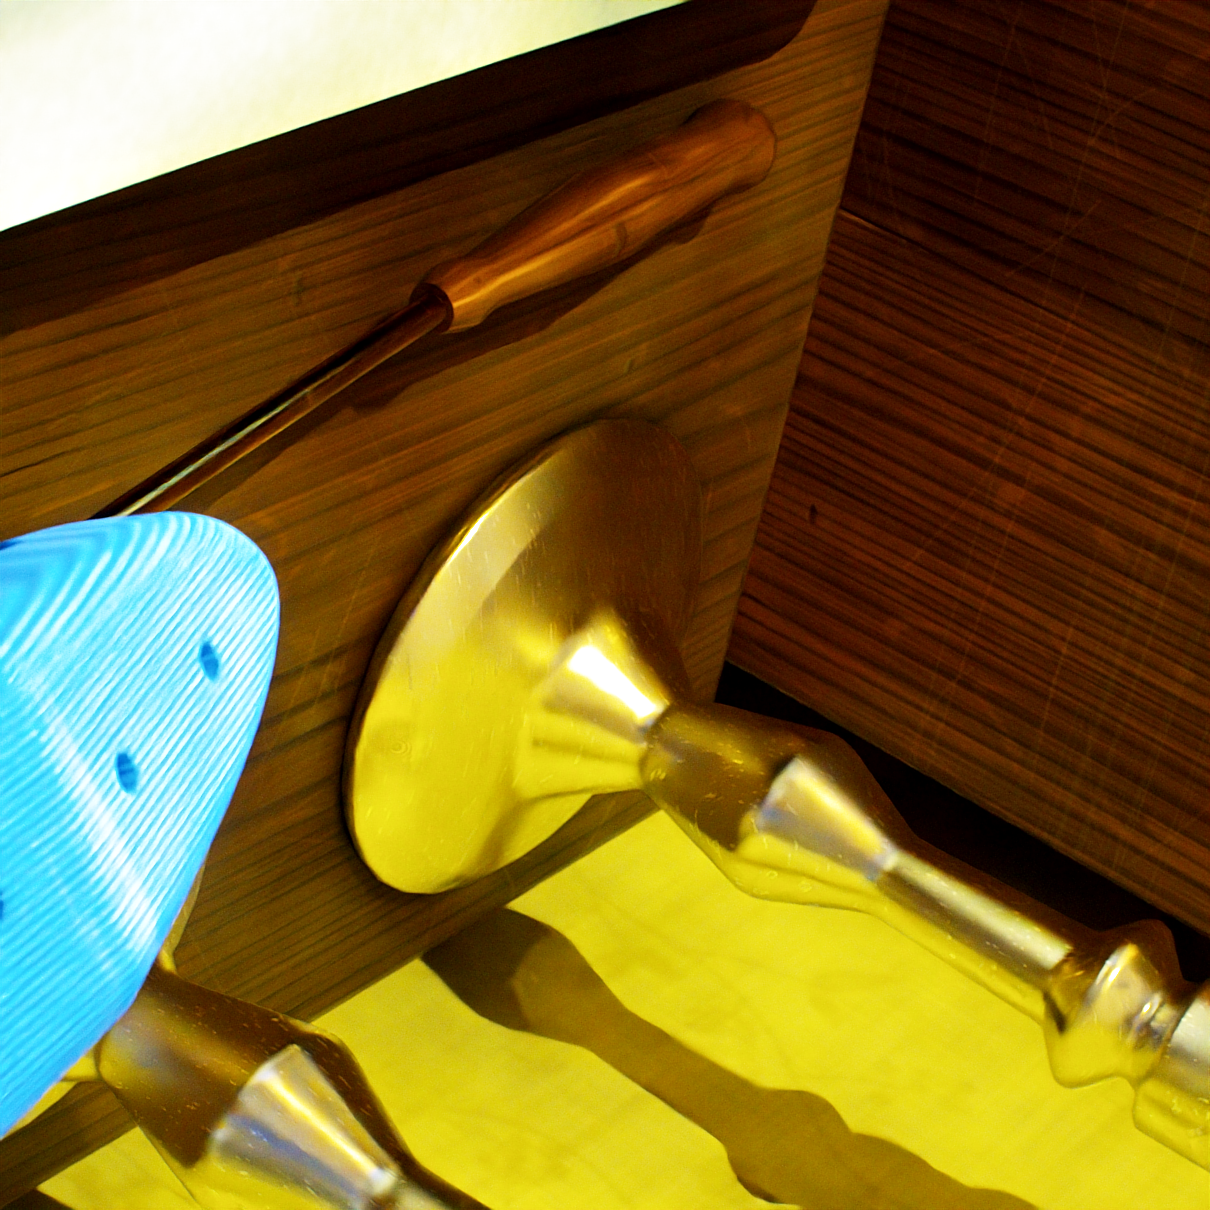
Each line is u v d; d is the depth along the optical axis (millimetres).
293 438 463
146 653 110
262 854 513
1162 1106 476
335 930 546
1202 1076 471
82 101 342
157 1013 427
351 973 558
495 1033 607
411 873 542
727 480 586
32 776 100
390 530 498
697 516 560
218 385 442
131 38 344
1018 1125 612
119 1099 430
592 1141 585
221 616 117
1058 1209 592
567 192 469
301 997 547
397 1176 412
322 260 448
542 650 523
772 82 528
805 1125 600
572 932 639
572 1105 592
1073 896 683
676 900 655
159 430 435
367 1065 591
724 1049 616
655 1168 581
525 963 627
